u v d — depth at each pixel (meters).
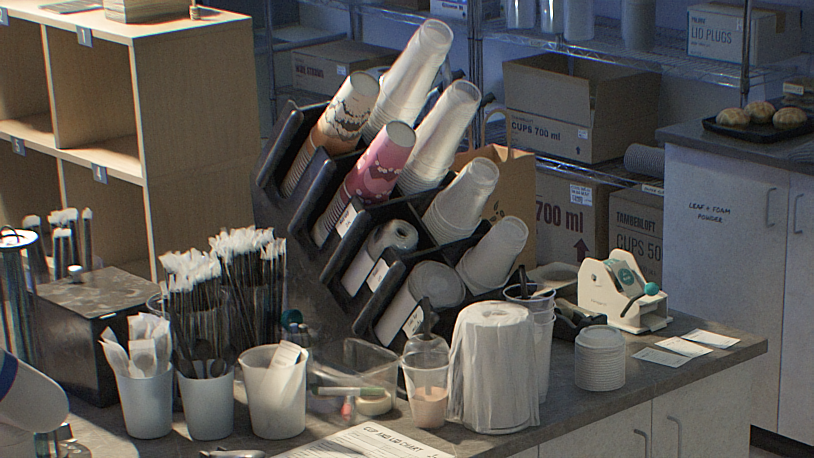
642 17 5.823
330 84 7.073
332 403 3.255
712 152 5.013
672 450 3.513
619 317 3.648
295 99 7.137
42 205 4.202
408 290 3.384
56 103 3.786
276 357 3.179
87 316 3.230
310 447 3.120
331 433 3.186
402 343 3.284
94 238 3.945
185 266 3.232
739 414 3.633
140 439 3.171
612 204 6.069
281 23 7.650
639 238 6.019
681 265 5.252
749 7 5.388
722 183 5.047
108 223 3.959
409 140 3.213
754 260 5.046
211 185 3.722
